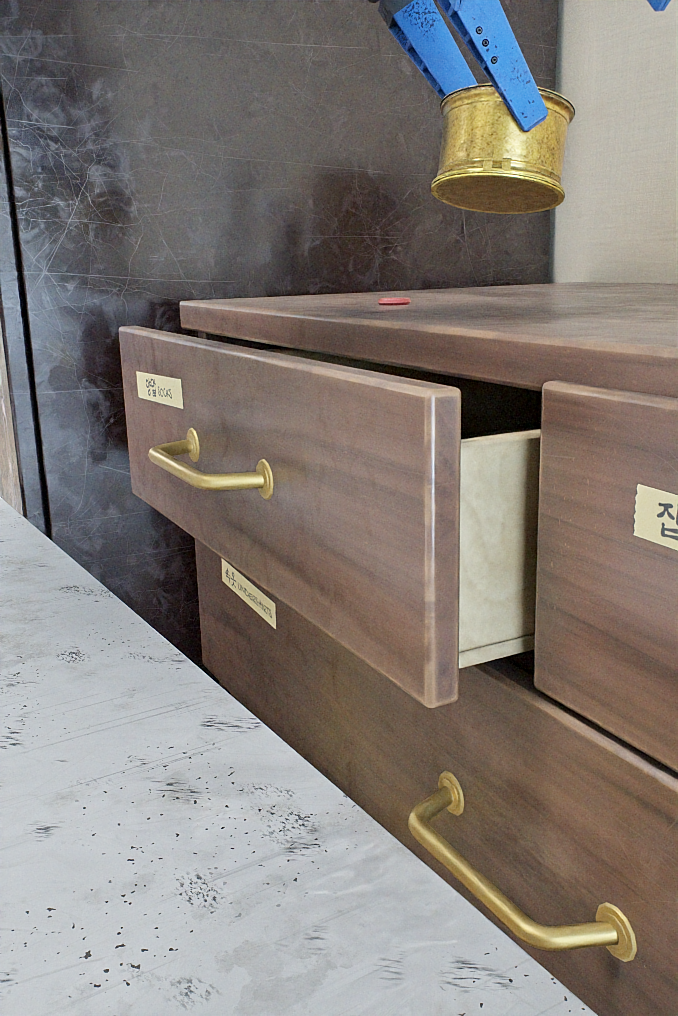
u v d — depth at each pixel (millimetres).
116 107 848
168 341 699
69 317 867
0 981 285
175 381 697
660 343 384
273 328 684
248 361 569
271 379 543
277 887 322
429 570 421
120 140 855
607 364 393
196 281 914
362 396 451
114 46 836
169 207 887
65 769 399
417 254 1019
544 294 807
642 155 973
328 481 496
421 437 409
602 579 402
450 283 1046
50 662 505
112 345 890
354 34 935
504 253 1071
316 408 496
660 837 394
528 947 491
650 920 407
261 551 594
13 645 529
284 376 526
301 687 710
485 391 986
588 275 1063
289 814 363
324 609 522
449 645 434
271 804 370
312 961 288
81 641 532
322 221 961
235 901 316
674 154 937
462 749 521
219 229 914
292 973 284
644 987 416
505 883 502
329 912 309
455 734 525
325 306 715
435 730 544
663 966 404
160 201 882
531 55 1032
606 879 428
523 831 480
